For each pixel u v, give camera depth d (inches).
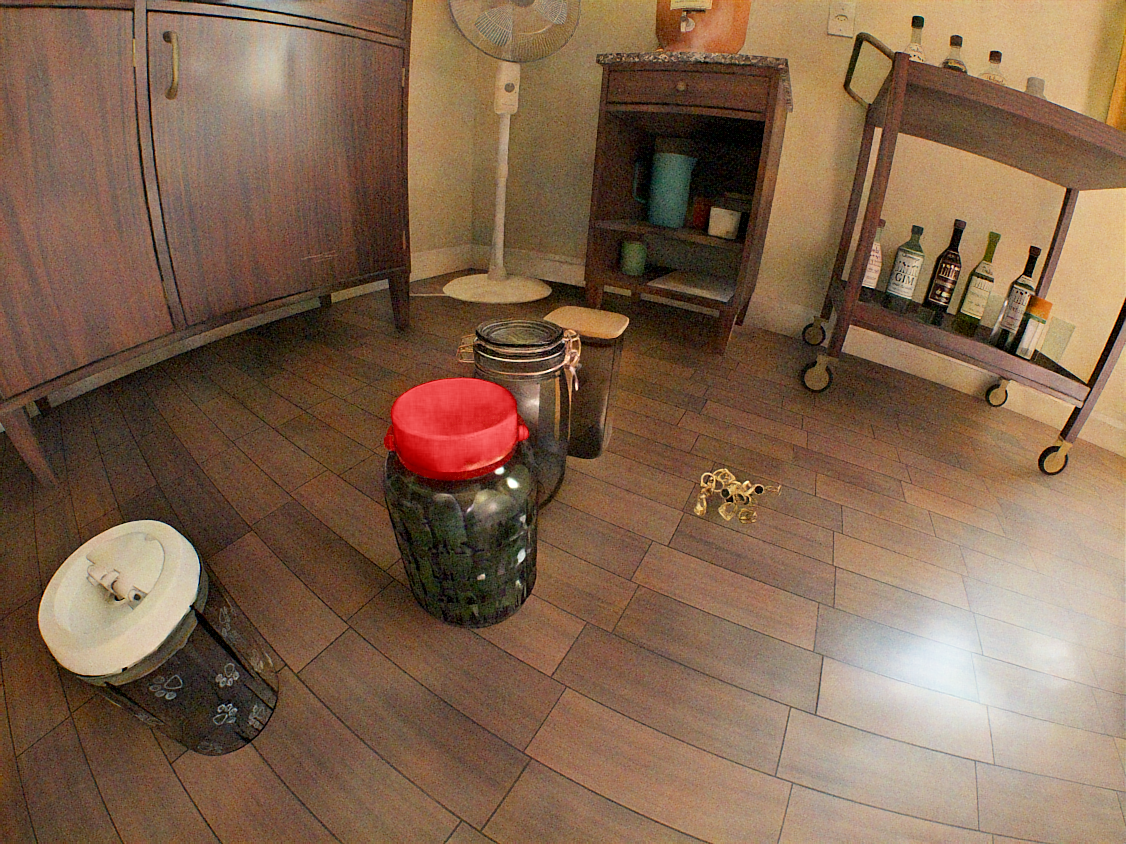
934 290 34.62
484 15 35.56
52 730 6.19
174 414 23.97
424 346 37.53
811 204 43.16
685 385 34.34
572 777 9.93
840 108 36.26
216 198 20.50
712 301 39.44
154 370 29.86
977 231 34.18
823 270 45.90
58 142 10.54
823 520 20.72
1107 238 25.10
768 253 48.44
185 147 17.21
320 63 22.18
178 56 13.25
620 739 11.08
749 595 16.38
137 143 14.51
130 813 5.55
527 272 66.38
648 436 27.00
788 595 16.35
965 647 13.10
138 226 16.63
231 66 17.09
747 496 21.43
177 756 7.62
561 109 51.87
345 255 31.70
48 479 14.93
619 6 41.12
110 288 16.30
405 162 33.12
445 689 12.04
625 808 9.16
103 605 6.24
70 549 12.44
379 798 8.57
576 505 20.83
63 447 18.46
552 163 56.48
